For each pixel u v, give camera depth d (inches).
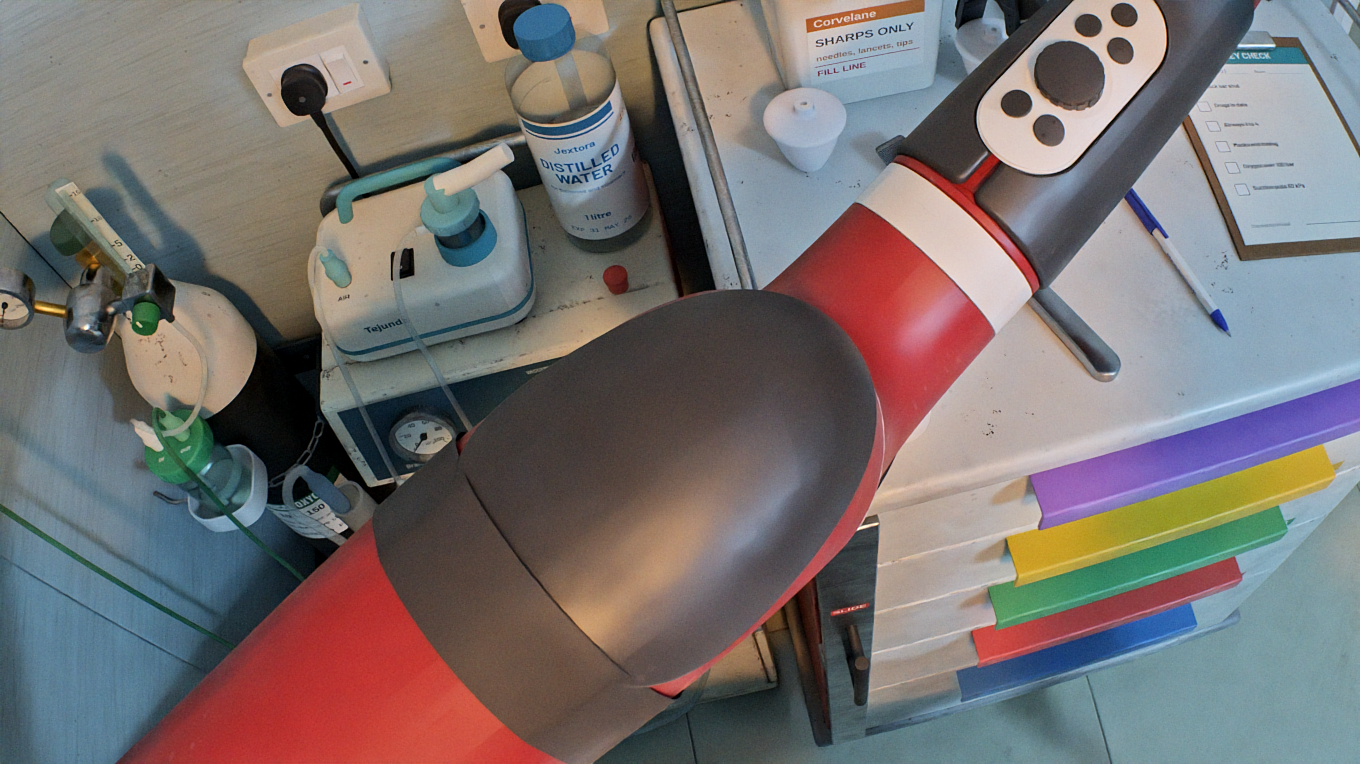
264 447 43.08
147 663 40.76
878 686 43.40
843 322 16.27
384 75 33.90
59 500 37.22
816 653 42.18
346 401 36.14
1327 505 35.83
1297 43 29.26
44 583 34.99
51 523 36.27
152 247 40.31
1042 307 25.66
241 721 11.76
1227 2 15.50
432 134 38.52
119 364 44.39
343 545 12.54
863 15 27.20
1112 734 54.50
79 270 40.33
